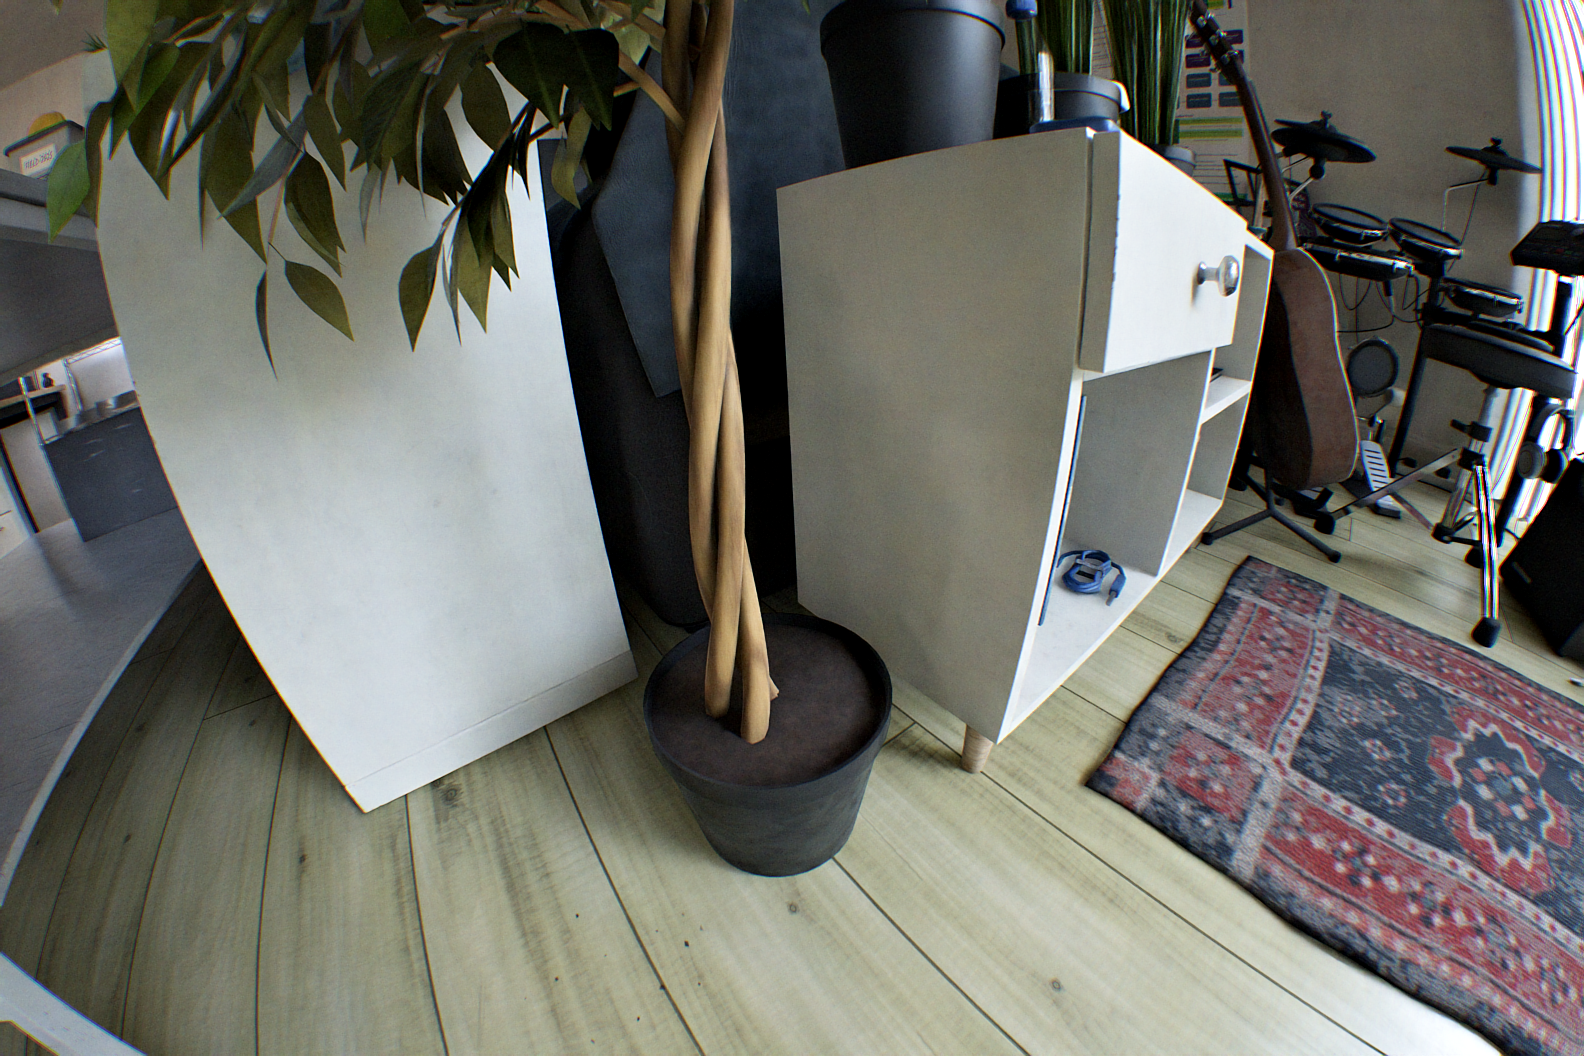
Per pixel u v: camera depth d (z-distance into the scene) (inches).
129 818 15.67
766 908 16.18
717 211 10.58
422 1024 11.62
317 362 13.84
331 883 15.67
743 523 13.35
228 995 10.41
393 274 14.58
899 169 13.43
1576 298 16.79
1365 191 42.27
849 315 17.27
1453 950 7.62
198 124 4.27
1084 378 11.97
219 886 14.19
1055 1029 11.27
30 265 12.92
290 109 10.40
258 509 13.72
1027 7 14.65
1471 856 9.99
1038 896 15.37
